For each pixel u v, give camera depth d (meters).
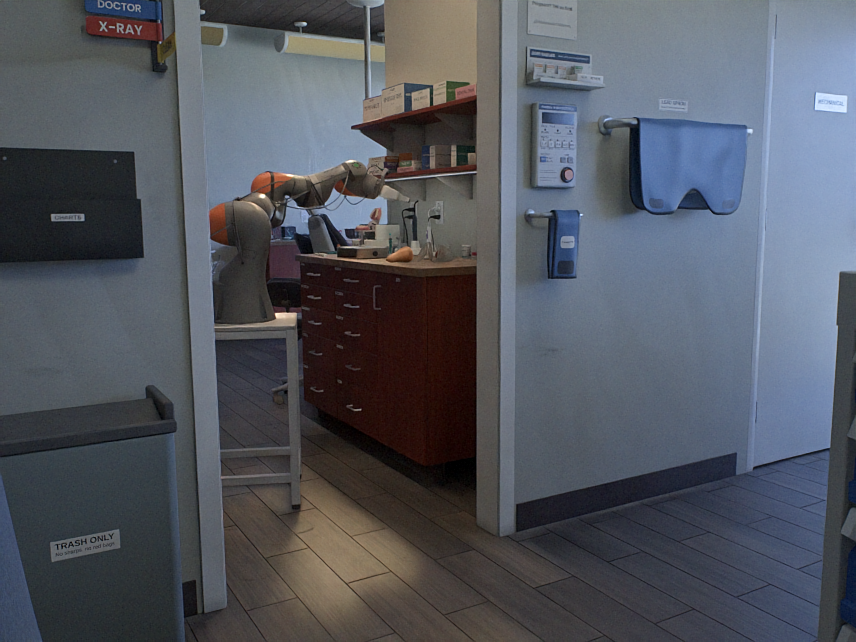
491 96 2.464
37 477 1.647
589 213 2.674
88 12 1.836
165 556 1.802
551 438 2.703
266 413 4.301
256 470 3.337
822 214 3.345
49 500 1.664
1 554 0.450
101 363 1.939
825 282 3.411
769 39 3.029
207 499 2.103
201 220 2.011
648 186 2.651
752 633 2.013
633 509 2.863
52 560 1.680
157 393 1.876
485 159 2.519
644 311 2.858
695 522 2.738
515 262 2.527
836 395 0.786
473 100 3.106
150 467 1.762
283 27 7.060
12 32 1.764
